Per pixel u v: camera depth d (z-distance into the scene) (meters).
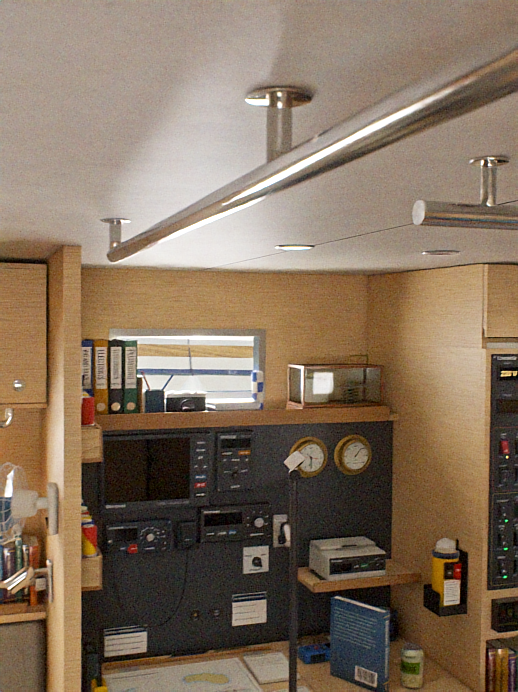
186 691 2.324
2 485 2.603
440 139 0.745
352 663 2.388
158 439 2.521
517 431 2.314
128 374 2.488
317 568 2.637
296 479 1.752
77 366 1.872
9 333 2.244
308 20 0.452
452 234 1.561
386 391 2.848
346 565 2.568
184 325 2.786
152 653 2.564
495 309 2.285
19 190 1.063
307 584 2.556
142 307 2.738
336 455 2.734
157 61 0.526
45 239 1.724
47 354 2.344
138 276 2.731
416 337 2.648
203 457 2.567
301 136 0.738
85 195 1.102
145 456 2.510
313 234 1.581
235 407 2.598
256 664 2.490
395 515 2.788
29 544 2.456
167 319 2.766
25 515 1.999
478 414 2.316
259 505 2.630
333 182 0.982
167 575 2.571
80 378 1.875
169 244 1.817
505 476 2.298
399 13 0.441
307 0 0.424
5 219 1.378
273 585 2.684
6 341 2.242
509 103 0.621
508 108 0.635
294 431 2.689
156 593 2.562
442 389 2.498
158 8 0.436
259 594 2.668
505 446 2.294
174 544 2.570
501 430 2.298
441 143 0.762
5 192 1.081
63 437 1.868
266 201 1.145
